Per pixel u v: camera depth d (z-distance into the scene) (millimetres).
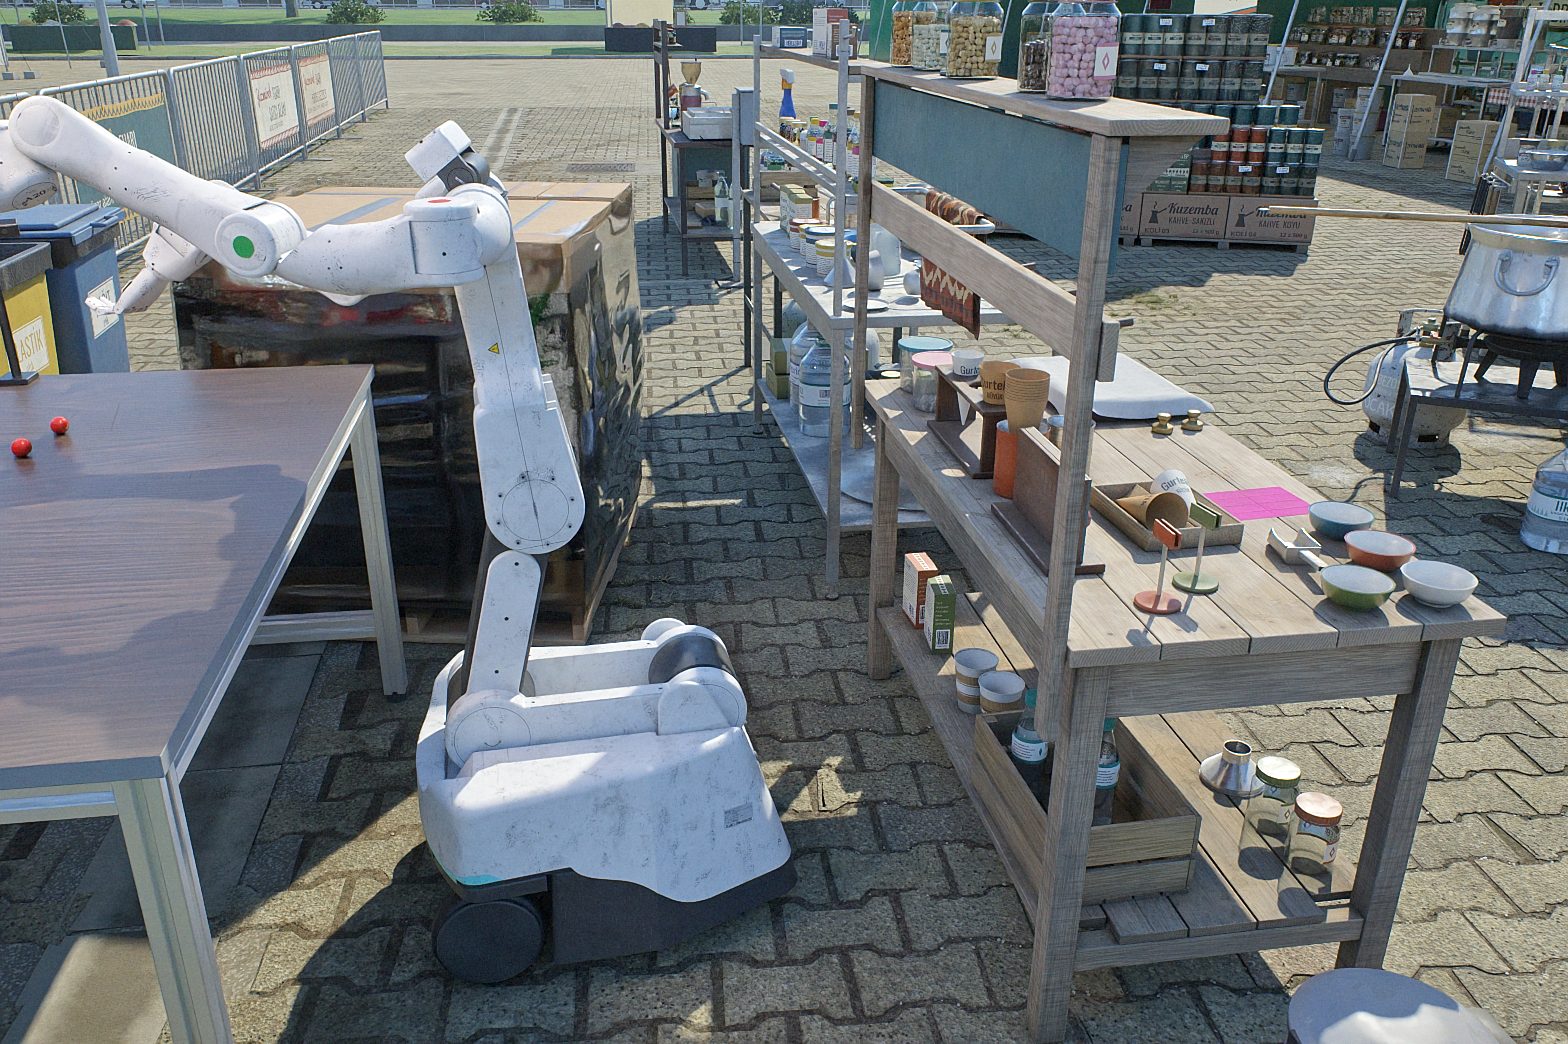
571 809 2002
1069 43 1628
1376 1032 1511
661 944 2100
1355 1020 1531
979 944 2205
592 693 2130
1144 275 7590
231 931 2228
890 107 2443
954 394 2511
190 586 1674
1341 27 17042
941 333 6259
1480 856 2442
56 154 1622
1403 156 12465
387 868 2392
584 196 3393
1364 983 1594
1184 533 1964
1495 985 2118
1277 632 1716
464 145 1823
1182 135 1441
